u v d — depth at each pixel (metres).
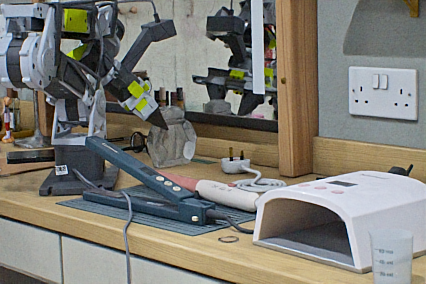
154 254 1.391
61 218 1.561
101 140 1.619
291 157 1.781
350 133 1.770
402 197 1.263
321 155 1.801
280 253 1.293
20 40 1.552
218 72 1.911
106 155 1.580
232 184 1.541
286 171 1.794
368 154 1.718
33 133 2.406
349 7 1.735
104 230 1.476
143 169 1.538
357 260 1.190
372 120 1.729
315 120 1.813
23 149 2.210
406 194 1.271
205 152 2.040
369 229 1.206
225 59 1.892
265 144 1.906
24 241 1.663
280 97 1.782
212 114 2.041
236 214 1.510
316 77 1.804
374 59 1.709
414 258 1.251
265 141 1.905
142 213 1.537
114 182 1.753
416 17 1.633
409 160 1.654
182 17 1.970
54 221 1.577
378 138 1.724
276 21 1.766
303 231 1.371
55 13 1.589
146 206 1.524
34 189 1.760
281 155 1.799
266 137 1.901
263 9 1.799
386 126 1.708
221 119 2.022
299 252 1.269
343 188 1.267
